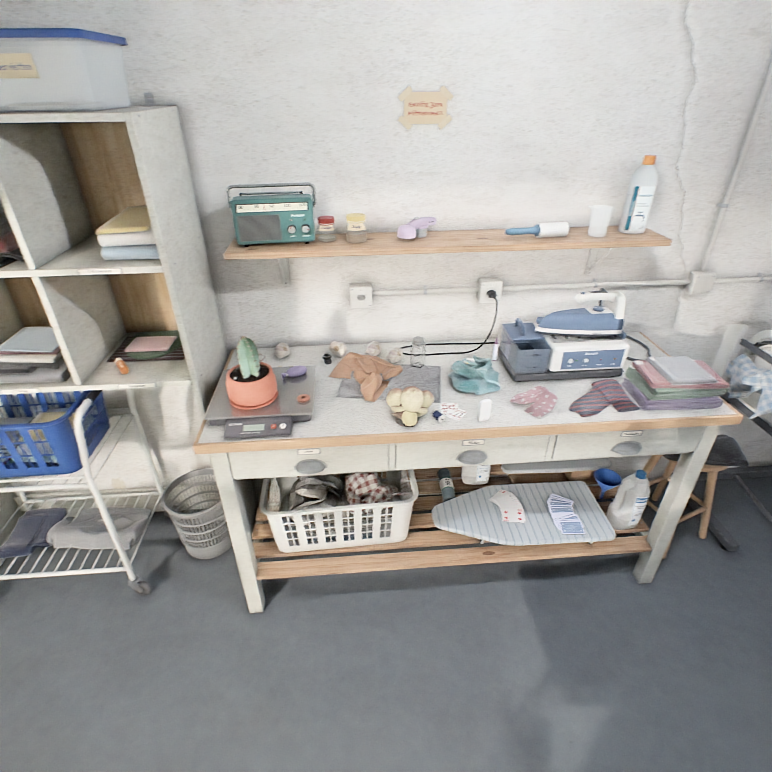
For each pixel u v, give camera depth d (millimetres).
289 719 1608
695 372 1560
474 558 1890
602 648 1800
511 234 1656
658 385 1522
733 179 1744
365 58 1487
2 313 1725
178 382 1573
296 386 1632
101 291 1708
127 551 2192
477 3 1438
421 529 2286
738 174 1734
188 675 1730
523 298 1950
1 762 1512
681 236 1869
